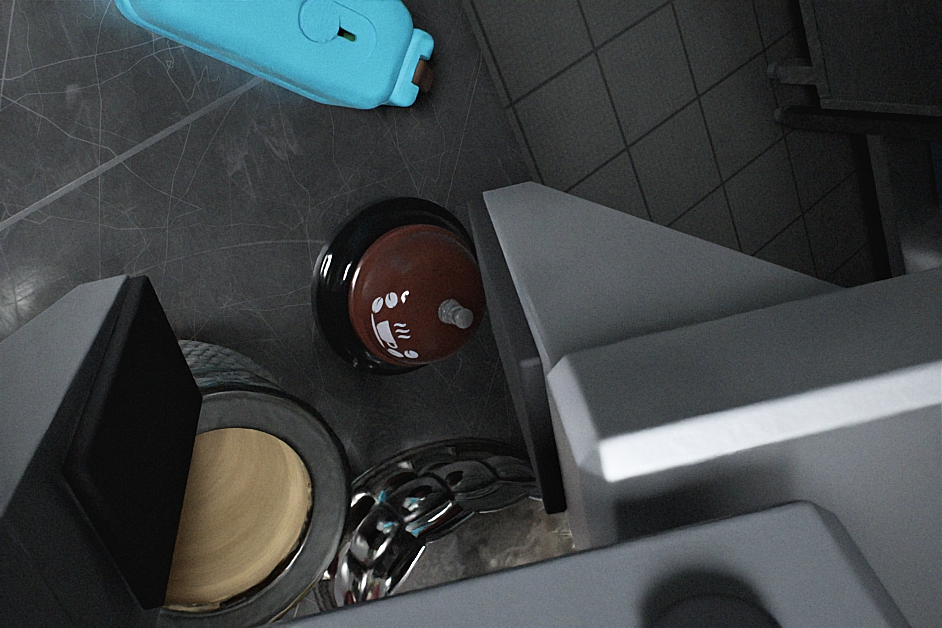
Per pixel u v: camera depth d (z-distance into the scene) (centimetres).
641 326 6.7
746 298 6.8
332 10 31.3
